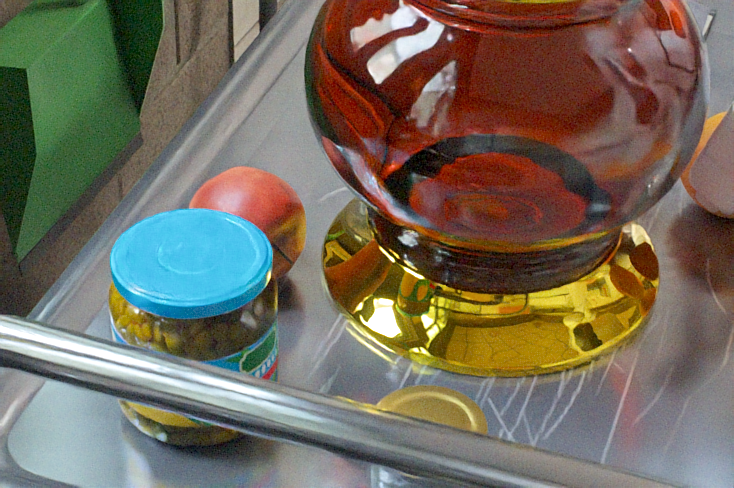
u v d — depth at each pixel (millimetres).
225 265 842
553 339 939
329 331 965
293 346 953
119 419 899
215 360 839
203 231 866
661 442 894
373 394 921
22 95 1282
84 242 1744
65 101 1432
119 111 1524
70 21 1328
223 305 823
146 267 839
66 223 1461
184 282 830
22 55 1284
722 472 876
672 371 943
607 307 959
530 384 931
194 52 1912
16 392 909
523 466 663
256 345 852
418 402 848
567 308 945
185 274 835
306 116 1156
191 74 1913
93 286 986
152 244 855
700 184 951
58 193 1440
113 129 1517
